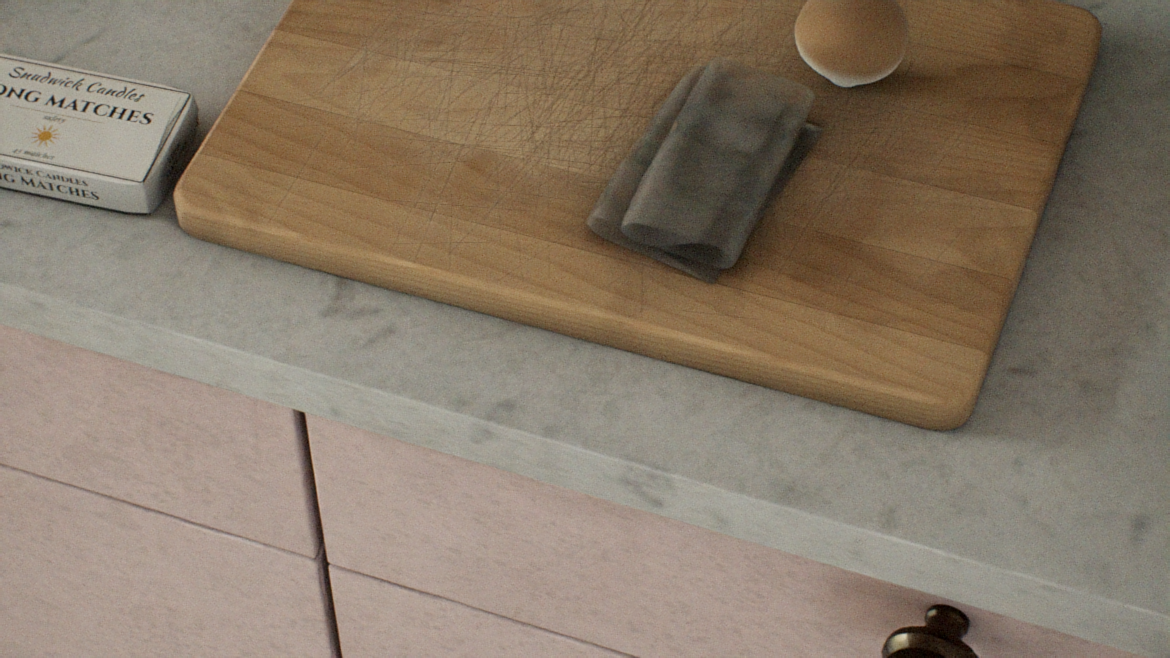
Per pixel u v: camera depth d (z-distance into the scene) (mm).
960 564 1129
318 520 1338
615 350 1201
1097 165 1265
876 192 1230
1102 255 1230
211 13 1345
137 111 1273
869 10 1240
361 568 1339
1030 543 1130
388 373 1196
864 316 1184
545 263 1208
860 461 1159
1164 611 1107
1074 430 1167
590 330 1197
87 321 1232
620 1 1314
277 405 1265
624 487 1175
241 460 1309
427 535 1297
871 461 1159
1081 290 1217
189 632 1444
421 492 1273
